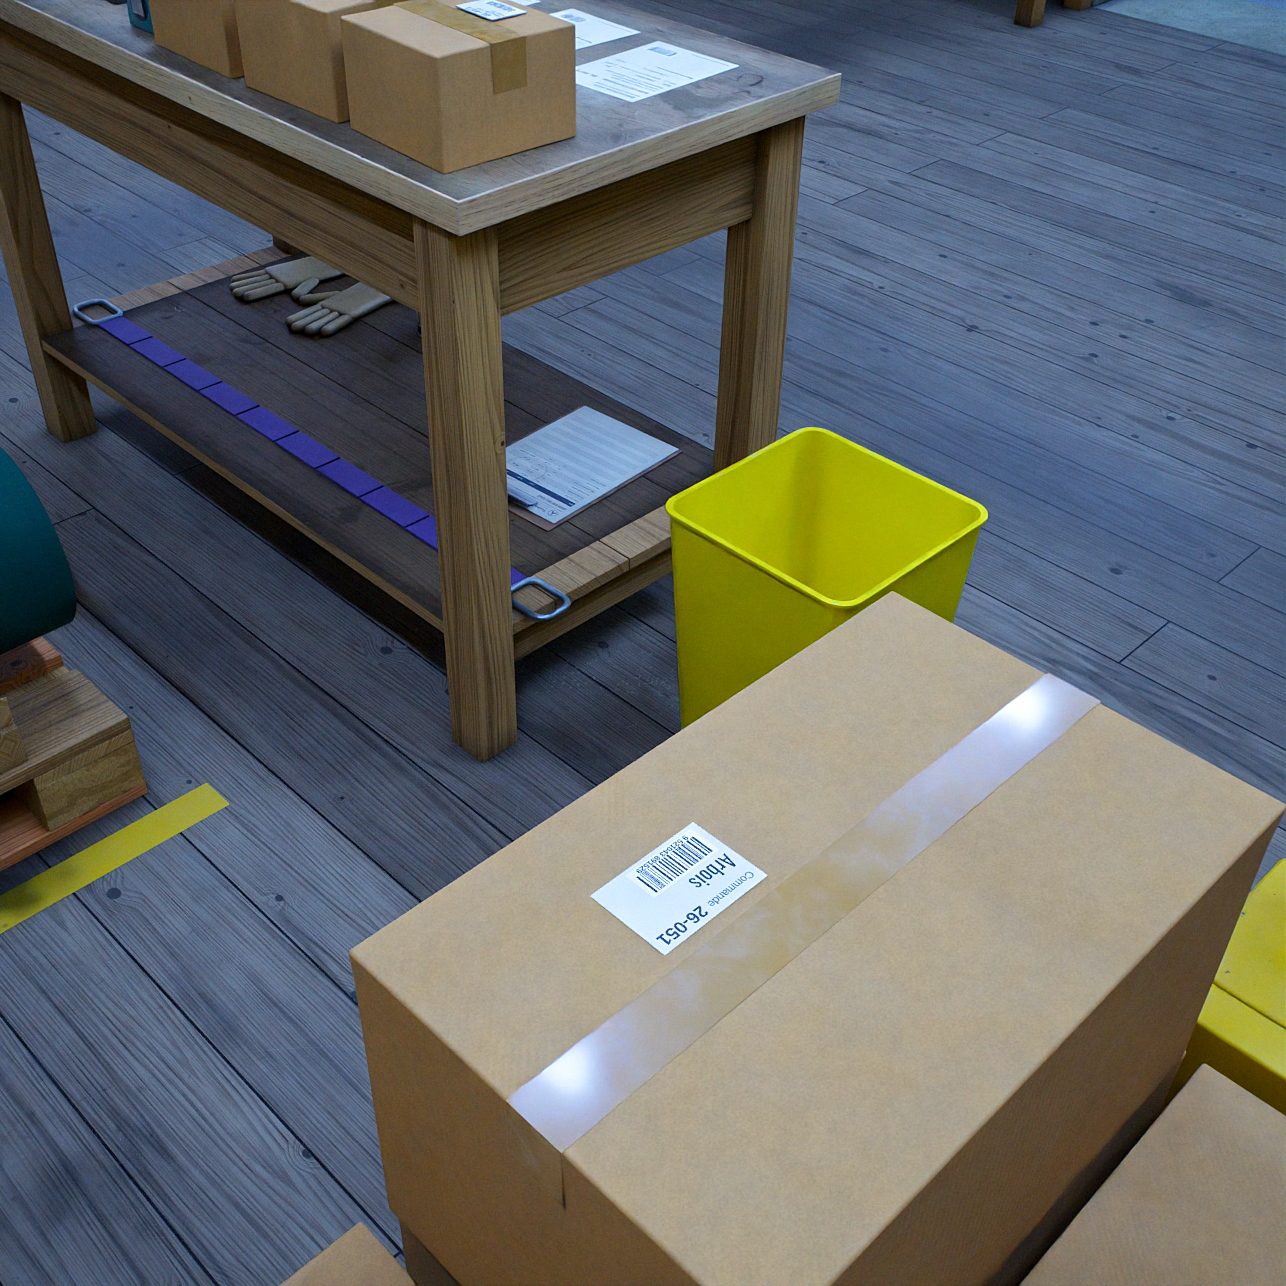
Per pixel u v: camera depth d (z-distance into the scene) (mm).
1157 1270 1116
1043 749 1120
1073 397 3073
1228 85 4659
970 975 952
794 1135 858
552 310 3338
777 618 1843
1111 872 1024
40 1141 1679
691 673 2041
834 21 5109
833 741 1123
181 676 2319
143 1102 1721
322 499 2321
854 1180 836
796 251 3614
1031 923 987
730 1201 825
